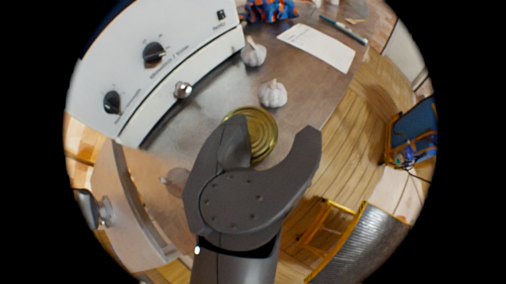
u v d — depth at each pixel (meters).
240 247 0.064
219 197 0.079
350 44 0.301
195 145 0.246
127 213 0.186
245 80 0.280
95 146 0.310
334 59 0.279
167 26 0.144
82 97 0.077
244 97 0.266
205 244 0.088
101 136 0.329
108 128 0.160
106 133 0.160
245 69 0.291
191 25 0.175
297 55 0.292
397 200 0.709
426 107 0.319
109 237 0.149
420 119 0.409
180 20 0.152
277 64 0.287
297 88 0.260
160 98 0.227
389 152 0.820
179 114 0.274
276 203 0.072
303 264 0.730
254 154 0.201
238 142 0.140
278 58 0.293
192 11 0.152
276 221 0.074
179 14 0.141
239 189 0.081
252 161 0.196
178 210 0.208
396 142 0.764
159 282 0.332
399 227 0.230
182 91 0.226
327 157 1.044
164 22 0.134
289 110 0.246
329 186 0.967
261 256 0.070
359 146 1.024
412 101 1.026
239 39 0.268
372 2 0.636
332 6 0.438
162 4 0.103
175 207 0.210
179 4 0.124
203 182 0.087
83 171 0.248
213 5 0.167
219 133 0.123
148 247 0.156
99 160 0.249
